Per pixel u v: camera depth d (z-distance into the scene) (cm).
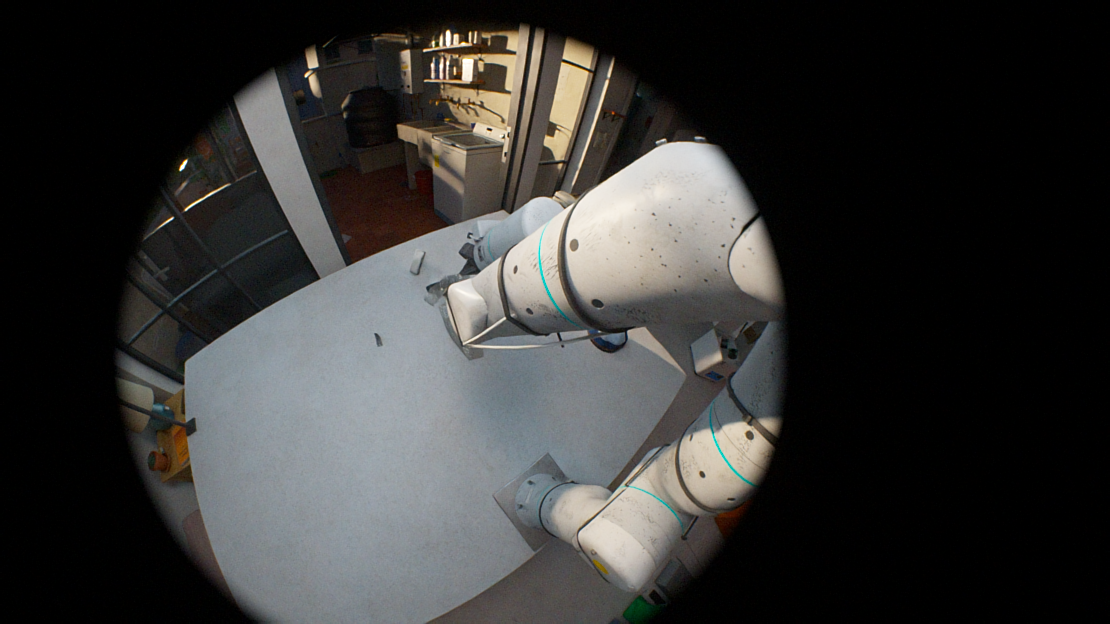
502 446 63.2
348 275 95.0
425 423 66.1
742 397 9.9
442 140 157.5
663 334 172.2
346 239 221.4
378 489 56.8
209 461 55.1
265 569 41.7
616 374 74.1
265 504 51.6
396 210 251.1
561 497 37.4
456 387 71.6
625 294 10.7
